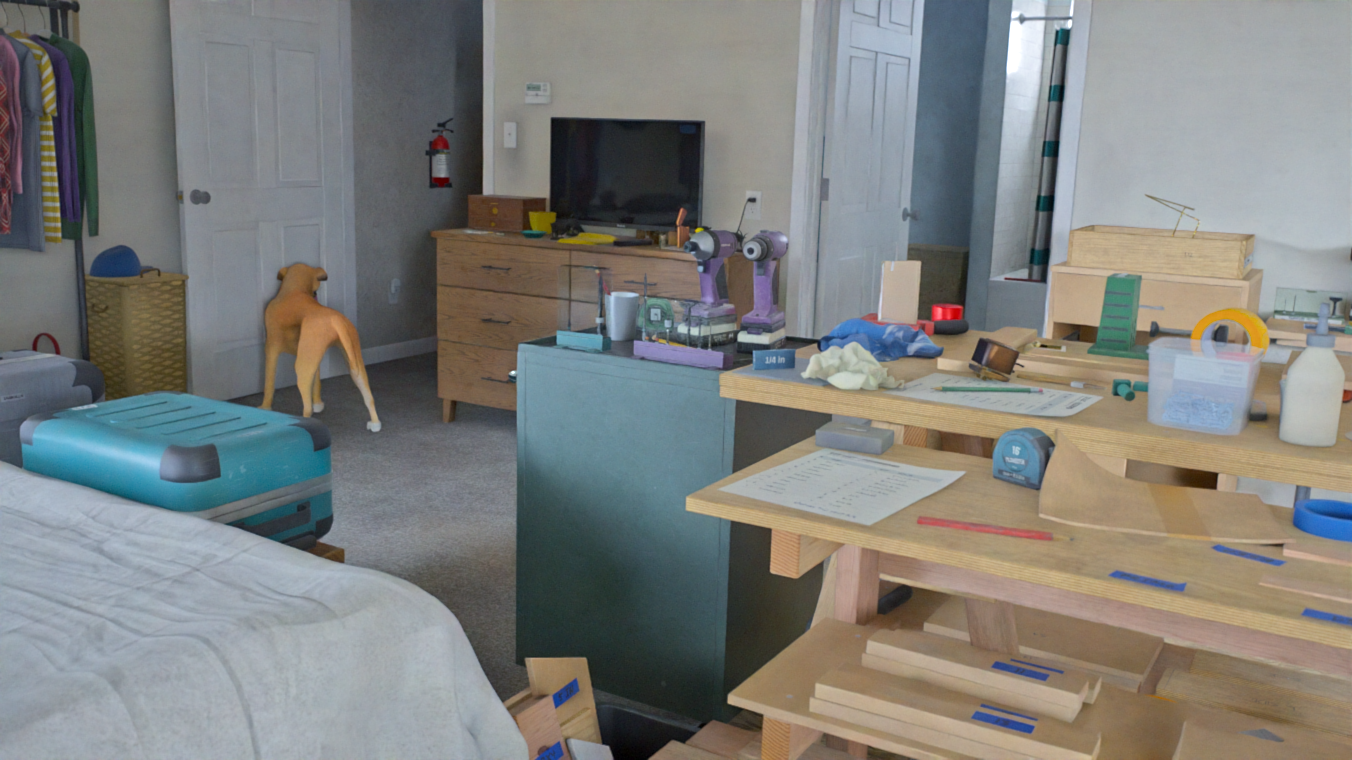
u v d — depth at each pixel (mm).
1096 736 1415
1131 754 1414
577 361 2357
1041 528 1415
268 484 2151
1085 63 4023
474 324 4971
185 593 1467
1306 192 3759
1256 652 1559
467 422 5185
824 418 2561
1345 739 1912
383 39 6197
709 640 2297
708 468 2240
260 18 5322
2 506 1784
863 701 1460
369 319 6362
